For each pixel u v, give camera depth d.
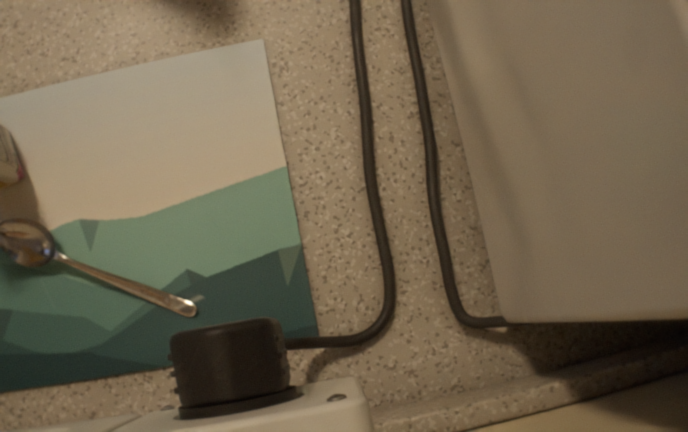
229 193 0.412
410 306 0.403
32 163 0.415
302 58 0.429
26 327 0.397
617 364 0.352
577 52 0.215
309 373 0.397
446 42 0.390
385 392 0.395
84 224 0.408
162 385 0.395
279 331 0.211
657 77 0.167
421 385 0.395
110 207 0.410
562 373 0.372
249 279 0.403
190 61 0.426
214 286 0.402
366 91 0.419
